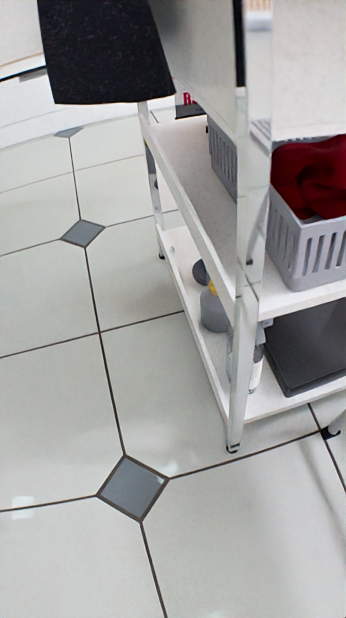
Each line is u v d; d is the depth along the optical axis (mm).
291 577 617
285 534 675
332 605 564
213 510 726
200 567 655
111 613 606
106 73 359
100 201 1380
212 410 864
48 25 324
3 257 1254
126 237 1243
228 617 583
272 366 781
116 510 743
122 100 381
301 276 488
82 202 1389
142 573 656
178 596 621
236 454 795
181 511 731
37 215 1375
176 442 826
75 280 1150
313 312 868
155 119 1767
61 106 1704
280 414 839
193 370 931
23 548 697
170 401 888
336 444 776
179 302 1061
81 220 1326
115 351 985
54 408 902
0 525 729
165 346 980
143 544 694
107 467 804
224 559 660
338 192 560
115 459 814
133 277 1133
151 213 1305
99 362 970
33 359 993
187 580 640
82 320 1056
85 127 1798
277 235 500
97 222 1306
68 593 634
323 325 844
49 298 1118
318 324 847
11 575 658
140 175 1458
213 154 668
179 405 880
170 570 656
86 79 364
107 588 640
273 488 738
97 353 987
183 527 710
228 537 687
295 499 717
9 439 859
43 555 687
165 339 993
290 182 567
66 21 319
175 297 1073
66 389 931
